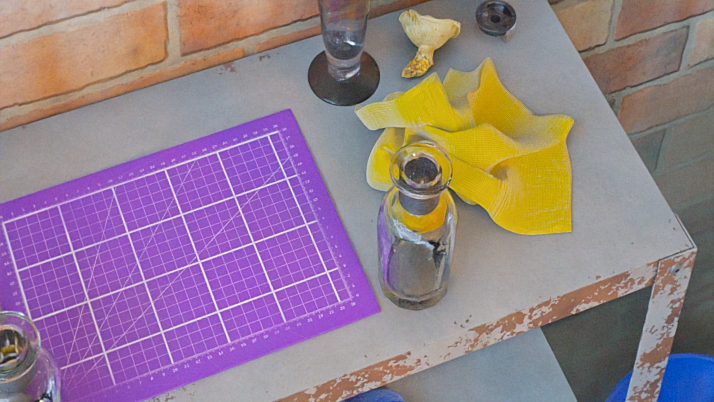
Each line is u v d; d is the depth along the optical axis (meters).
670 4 1.646
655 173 1.852
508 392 1.683
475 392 1.682
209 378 1.230
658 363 1.428
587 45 1.636
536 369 1.701
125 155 1.366
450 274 1.296
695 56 1.727
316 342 1.253
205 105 1.403
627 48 1.667
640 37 1.664
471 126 1.316
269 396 1.222
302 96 1.412
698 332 2.165
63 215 1.321
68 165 1.358
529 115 1.399
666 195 1.894
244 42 1.431
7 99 1.361
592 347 2.074
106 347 1.242
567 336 2.027
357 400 1.668
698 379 2.056
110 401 1.213
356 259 1.299
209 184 1.345
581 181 1.358
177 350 1.242
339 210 1.334
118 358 1.236
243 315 1.263
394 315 1.270
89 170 1.355
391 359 1.247
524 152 1.328
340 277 1.288
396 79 1.426
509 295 1.284
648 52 1.687
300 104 1.406
